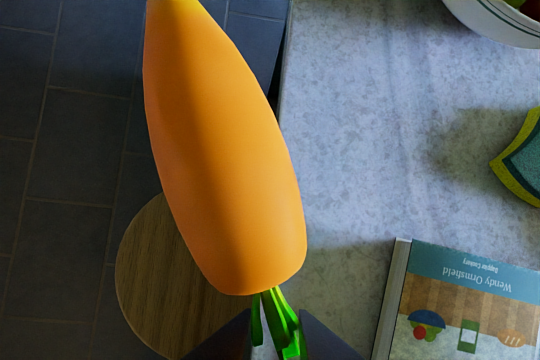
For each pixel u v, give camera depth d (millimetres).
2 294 1107
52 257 1134
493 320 289
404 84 340
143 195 1184
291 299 307
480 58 351
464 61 349
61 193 1157
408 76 341
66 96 1191
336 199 320
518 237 336
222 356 86
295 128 323
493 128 345
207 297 558
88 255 1146
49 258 1132
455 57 348
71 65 1204
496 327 289
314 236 315
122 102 1209
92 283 1138
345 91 332
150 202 565
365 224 321
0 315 1100
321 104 328
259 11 1298
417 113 338
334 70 333
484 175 339
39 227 1139
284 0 1313
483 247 331
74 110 1189
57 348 1107
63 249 1140
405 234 324
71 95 1194
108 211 1167
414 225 326
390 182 328
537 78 356
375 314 313
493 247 332
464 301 288
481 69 350
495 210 336
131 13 1246
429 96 341
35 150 1162
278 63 982
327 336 99
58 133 1176
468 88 346
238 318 113
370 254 318
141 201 1182
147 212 562
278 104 348
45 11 1214
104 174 1178
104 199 1170
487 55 353
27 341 1100
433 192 331
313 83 330
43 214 1144
